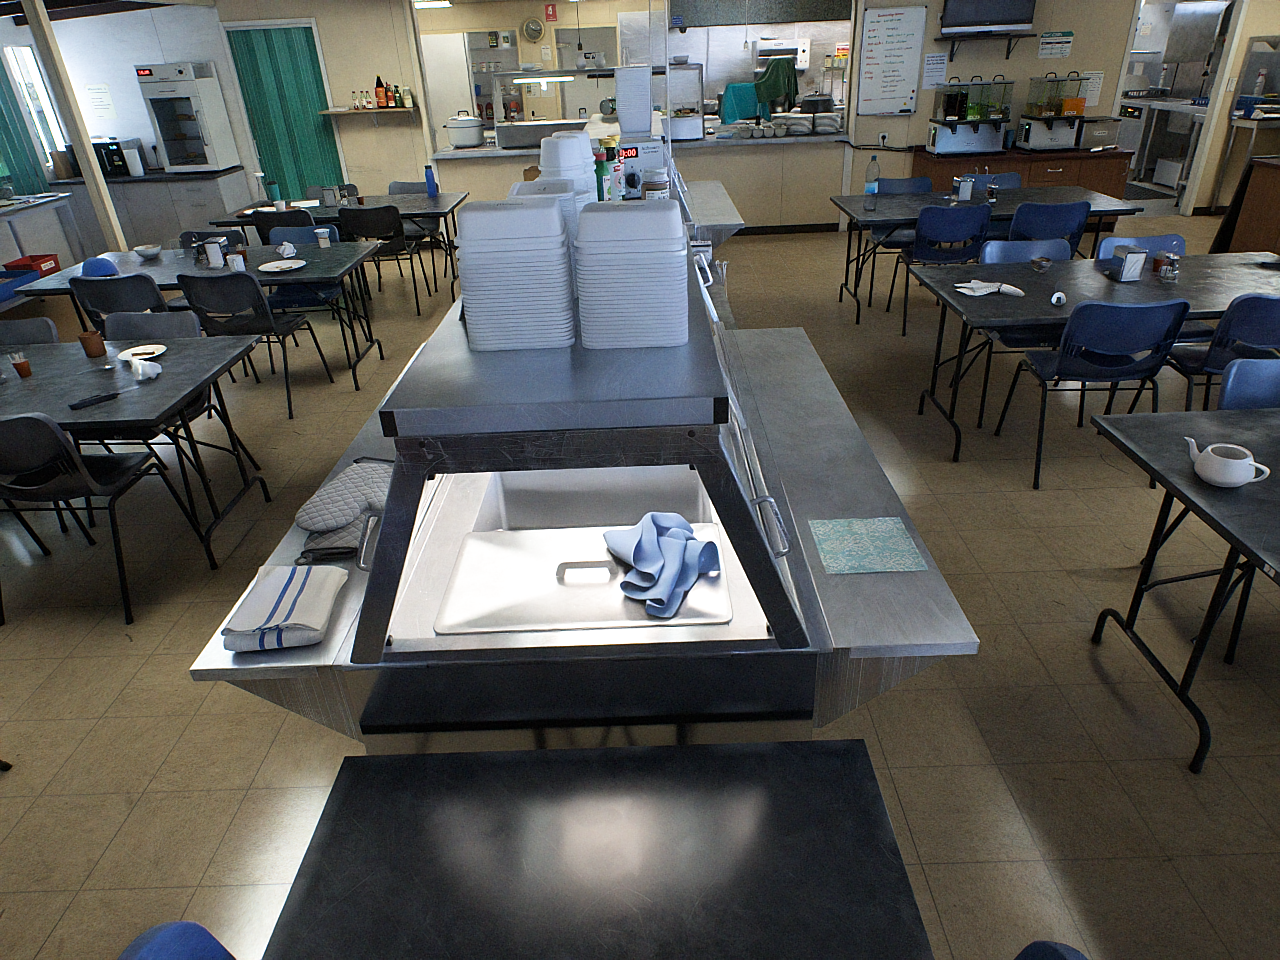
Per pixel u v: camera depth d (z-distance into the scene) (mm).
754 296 6356
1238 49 7503
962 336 3658
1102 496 3486
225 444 4332
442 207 6206
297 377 5186
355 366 4896
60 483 2838
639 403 1128
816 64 11140
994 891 1922
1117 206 5192
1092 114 7762
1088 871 1957
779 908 1127
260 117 7775
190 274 4270
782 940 1087
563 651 1348
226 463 4128
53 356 3409
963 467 3765
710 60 11112
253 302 4385
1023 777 2208
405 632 1425
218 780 2316
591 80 12286
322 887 1184
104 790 2302
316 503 1774
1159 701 2432
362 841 1251
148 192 7516
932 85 7634
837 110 10684
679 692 1385
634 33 10951
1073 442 3941
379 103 7485
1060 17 7371
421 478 1186
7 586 3229
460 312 1477
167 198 7543
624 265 1249
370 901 1162
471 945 1099
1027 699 2461
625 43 11008
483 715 1409
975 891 1924
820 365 2540
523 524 2057
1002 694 2484
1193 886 1912
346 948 1102
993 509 3430
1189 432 2353
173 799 2263
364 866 1212
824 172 8004
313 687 1443
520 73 7768
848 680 1441
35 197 6612
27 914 1974
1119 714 2393
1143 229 7796
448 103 12534
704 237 4607
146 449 4318
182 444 4355
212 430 4502
